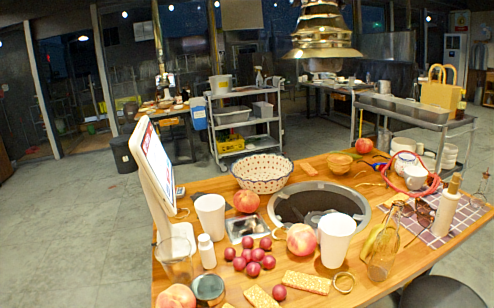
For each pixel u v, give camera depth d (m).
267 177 1.086
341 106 4.555
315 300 0.500
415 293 0.682
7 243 1.675
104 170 3.156
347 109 4.391
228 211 0.890
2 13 2.743
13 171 3.263
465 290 0.624
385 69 3.801
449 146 1.320
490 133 2.999
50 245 1.694
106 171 3.118
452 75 5.278
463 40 4.798
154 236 0.777
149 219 2.047
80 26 3.313
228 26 3.911
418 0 4.672
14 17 2.832
